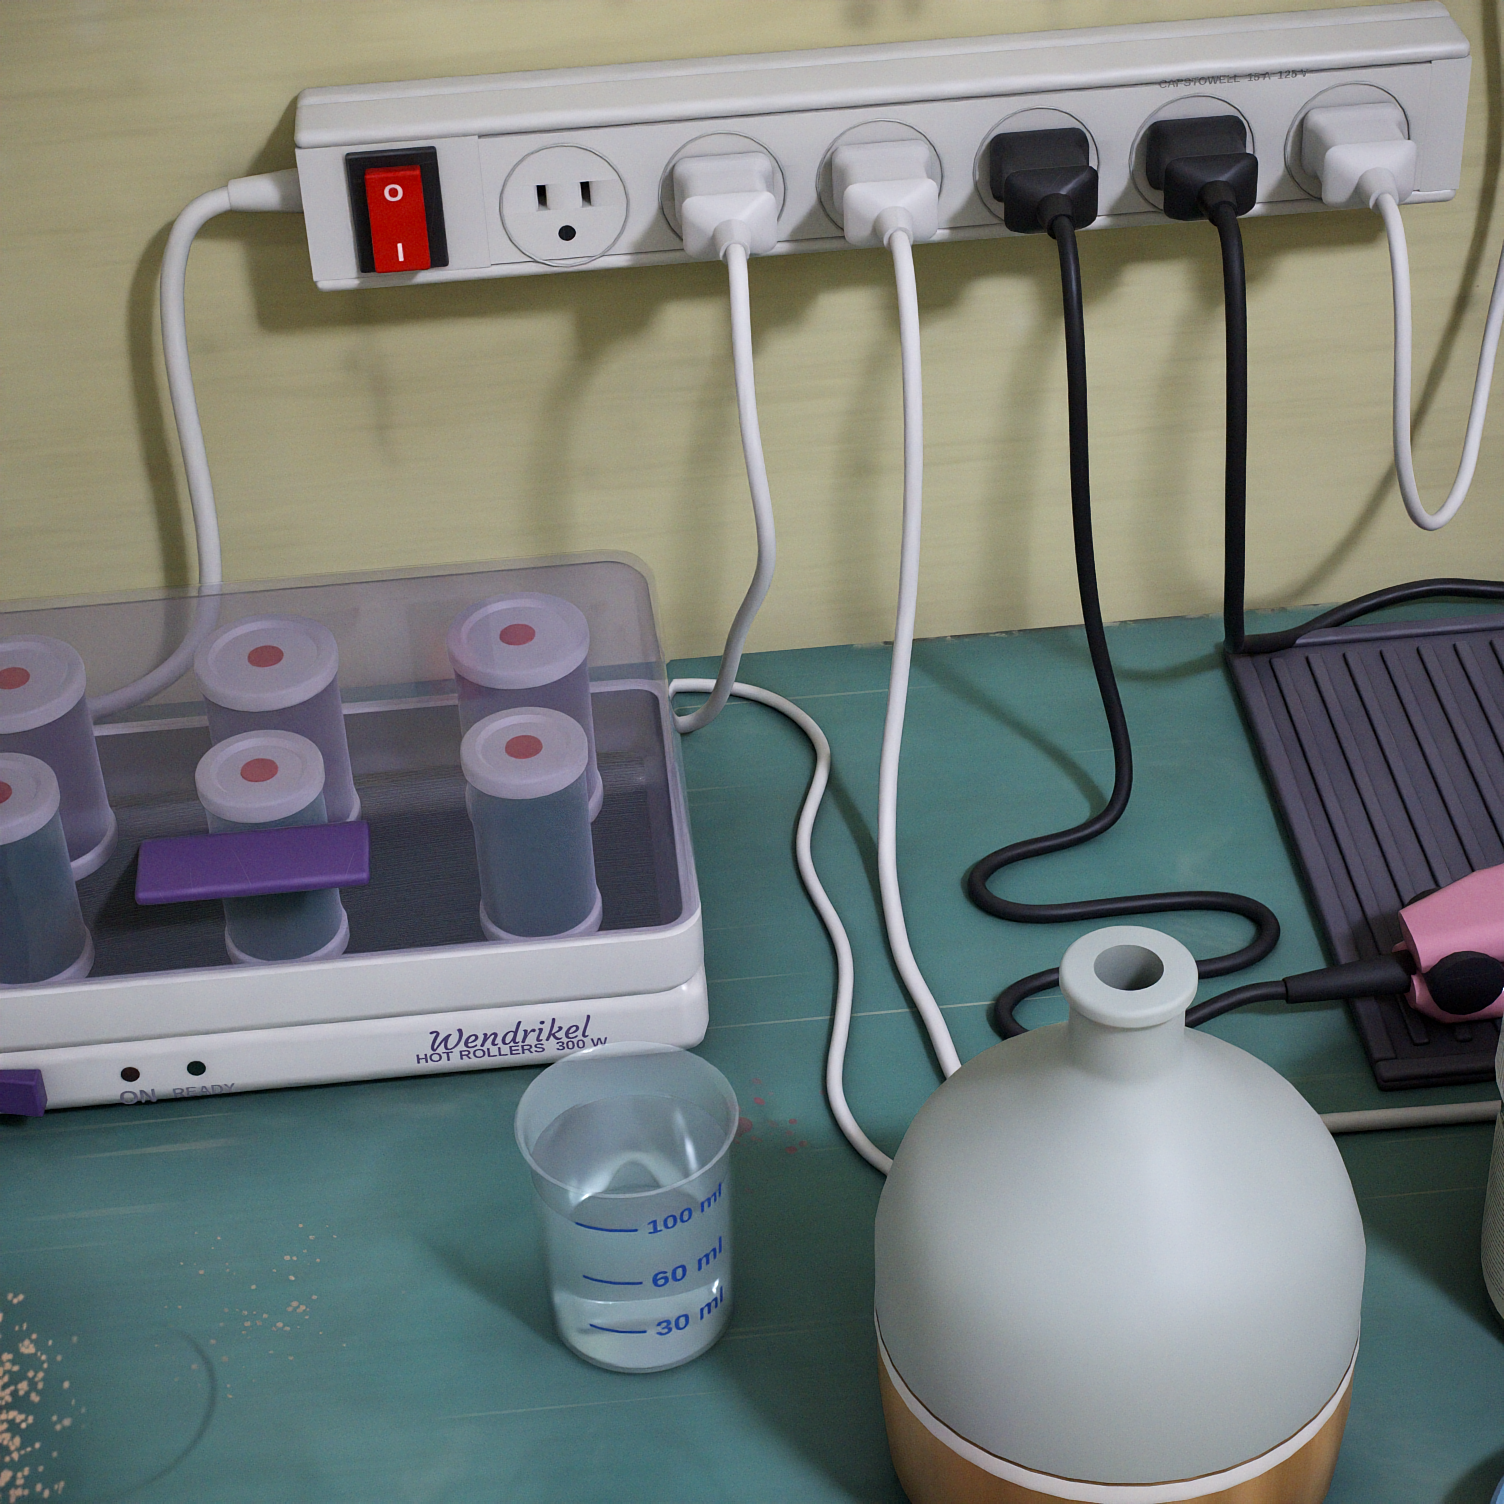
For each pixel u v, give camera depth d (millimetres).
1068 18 939
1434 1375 790
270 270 965
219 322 974
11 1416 797
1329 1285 698
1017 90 915
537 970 862
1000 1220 692
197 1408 798
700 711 1000
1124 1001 673
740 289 879
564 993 868
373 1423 791
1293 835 952
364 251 924
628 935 859
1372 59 919
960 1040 894
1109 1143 686
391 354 986
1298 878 944
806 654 1045
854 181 904
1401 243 888
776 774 994
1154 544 1055
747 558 1044
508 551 1034
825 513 1036
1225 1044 733
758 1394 794
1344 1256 704
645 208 926
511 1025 873
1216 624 1049
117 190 944
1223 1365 684
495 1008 871
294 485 1011
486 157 912
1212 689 1021
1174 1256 681
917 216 900
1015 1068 713
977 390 1013
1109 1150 686
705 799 986
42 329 970
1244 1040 889
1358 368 1021
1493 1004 876
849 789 987
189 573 1027
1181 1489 700
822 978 917
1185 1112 689
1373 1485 763
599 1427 787
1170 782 983
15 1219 853
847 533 1041
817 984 915
